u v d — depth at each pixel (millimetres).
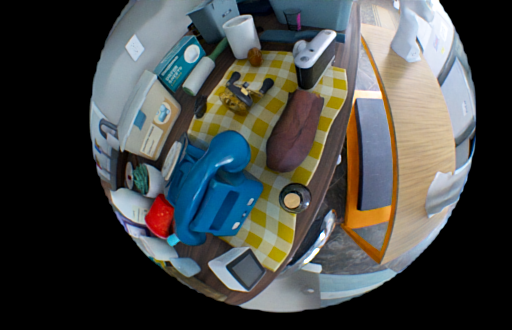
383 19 2085
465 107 404
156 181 214
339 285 405
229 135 179
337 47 353
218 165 160
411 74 472
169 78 348
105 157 185
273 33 390
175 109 312
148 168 209
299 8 357
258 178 241
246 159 188
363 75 1499
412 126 380
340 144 245
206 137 293
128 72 314
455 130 628
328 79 308
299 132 206
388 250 204
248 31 318
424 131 357
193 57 400
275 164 194
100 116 160
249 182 196
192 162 163
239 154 176
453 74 650
